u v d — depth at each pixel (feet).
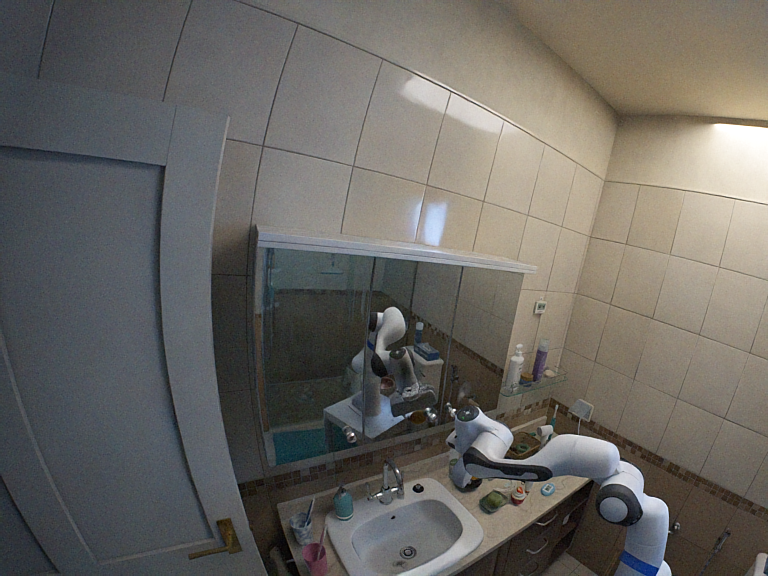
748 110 3.909
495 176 3.860
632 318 5.477
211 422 1.697
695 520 4.741
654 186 5.157
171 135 1.094
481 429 2.914
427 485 4.035
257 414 2.360
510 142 3.845
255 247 1.796
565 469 2.553
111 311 1.066
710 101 4.060
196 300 1.495
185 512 1.565
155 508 1.363
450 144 3.226
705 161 4.626
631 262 5.462
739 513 4.308
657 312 5.205
